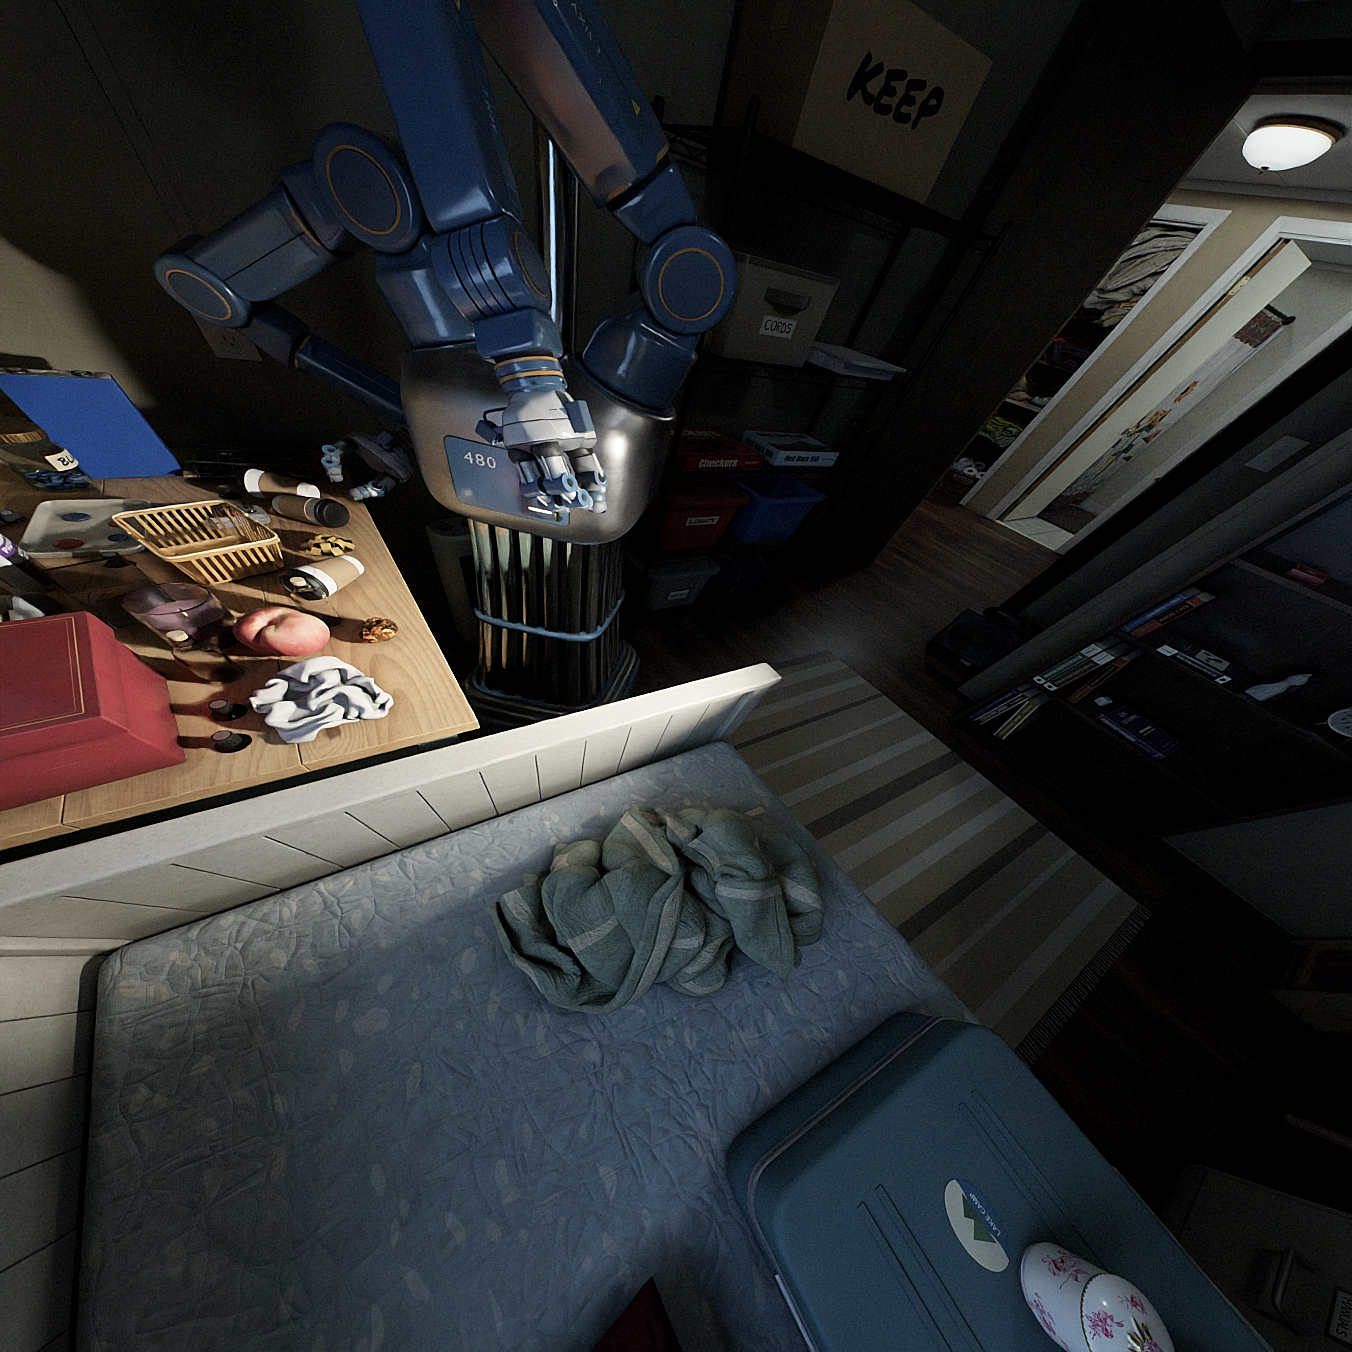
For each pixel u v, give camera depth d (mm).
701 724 881
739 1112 537
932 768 1650
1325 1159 1024
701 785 853
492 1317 408
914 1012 649
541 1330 408
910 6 697
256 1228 417
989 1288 385
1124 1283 357
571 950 565
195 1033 498
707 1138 516
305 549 789
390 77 308
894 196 900
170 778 485
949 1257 393
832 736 1668
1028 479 3563
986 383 1799
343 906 607
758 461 1379
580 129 415
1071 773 1684
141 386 865
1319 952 1351
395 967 572
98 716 400
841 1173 418
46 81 595
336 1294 401
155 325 809
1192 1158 978
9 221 666
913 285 1389
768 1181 427
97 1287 382
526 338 383
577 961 552
